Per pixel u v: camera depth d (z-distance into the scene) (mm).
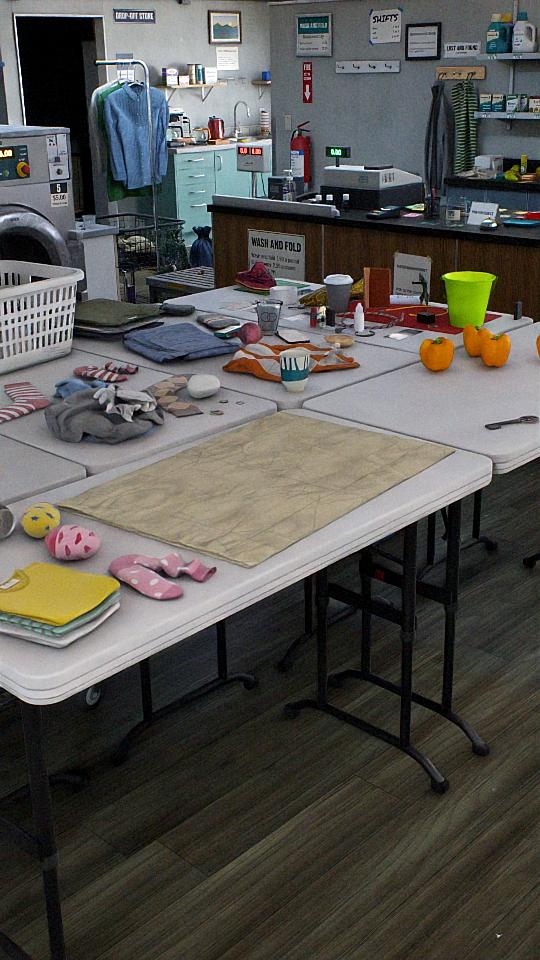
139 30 10034
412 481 2265
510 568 3792
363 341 3381
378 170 5578
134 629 1702
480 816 2567
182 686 3124
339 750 2821
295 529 2035
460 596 3604
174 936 2238
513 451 2432
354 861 2433
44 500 2210
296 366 2846
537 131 7296
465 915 2275
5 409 2758
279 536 2003
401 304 3853
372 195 5620
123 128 6751
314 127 8598
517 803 2608
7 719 2987
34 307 3117
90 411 2597
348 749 2824
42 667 1601
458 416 2663
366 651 2975
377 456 2390
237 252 6038
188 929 2255
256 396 2872
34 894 2359
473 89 7414
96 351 3334
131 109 6786
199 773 2743
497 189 7036
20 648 1654
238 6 10819
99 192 10769
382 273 3753
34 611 1651
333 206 5479
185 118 10616
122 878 2399
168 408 2751
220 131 10574
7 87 9204
